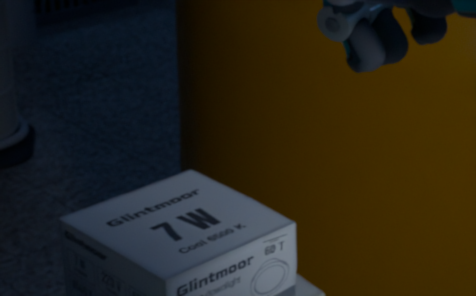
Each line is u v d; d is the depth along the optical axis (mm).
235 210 751
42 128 3378
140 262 687
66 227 733
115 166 3143
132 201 760
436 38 292
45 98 3598
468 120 1363
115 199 762
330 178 1462
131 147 3262
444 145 1382
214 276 696
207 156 1641
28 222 2836
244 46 1487
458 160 1386
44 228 2809
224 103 1560
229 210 751
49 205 2923
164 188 779
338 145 1437
